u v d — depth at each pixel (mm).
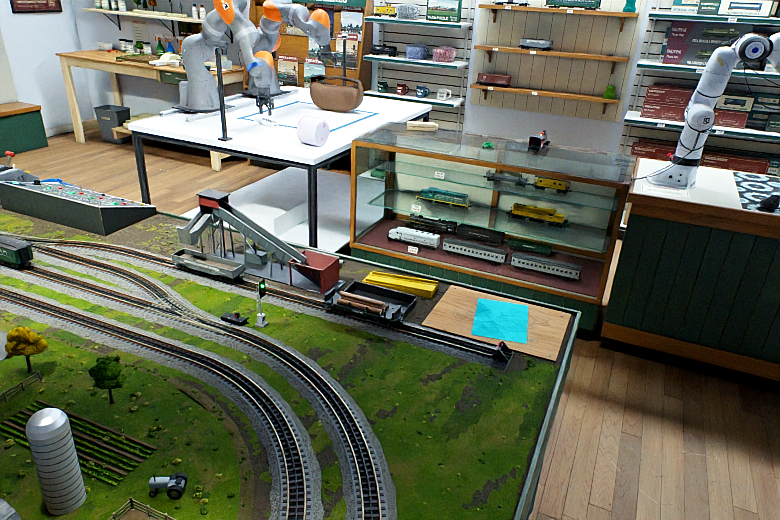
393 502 1232
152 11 5895
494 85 4878
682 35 4036
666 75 4378
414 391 1564
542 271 3309
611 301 3066
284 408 1471
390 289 1992
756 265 2720
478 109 5057
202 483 1239
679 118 4245
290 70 5377
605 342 3214
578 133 4799
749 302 2794
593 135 4758
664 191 2802
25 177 2676
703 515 2249
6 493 1197
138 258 2171
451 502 1242
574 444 2552
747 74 3886
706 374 3055
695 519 2230
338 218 4145
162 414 1422
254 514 1194
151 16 5788
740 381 2998
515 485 1291
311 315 1885
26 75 6142
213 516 1167
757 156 4253
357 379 1599
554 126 4854
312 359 1673
